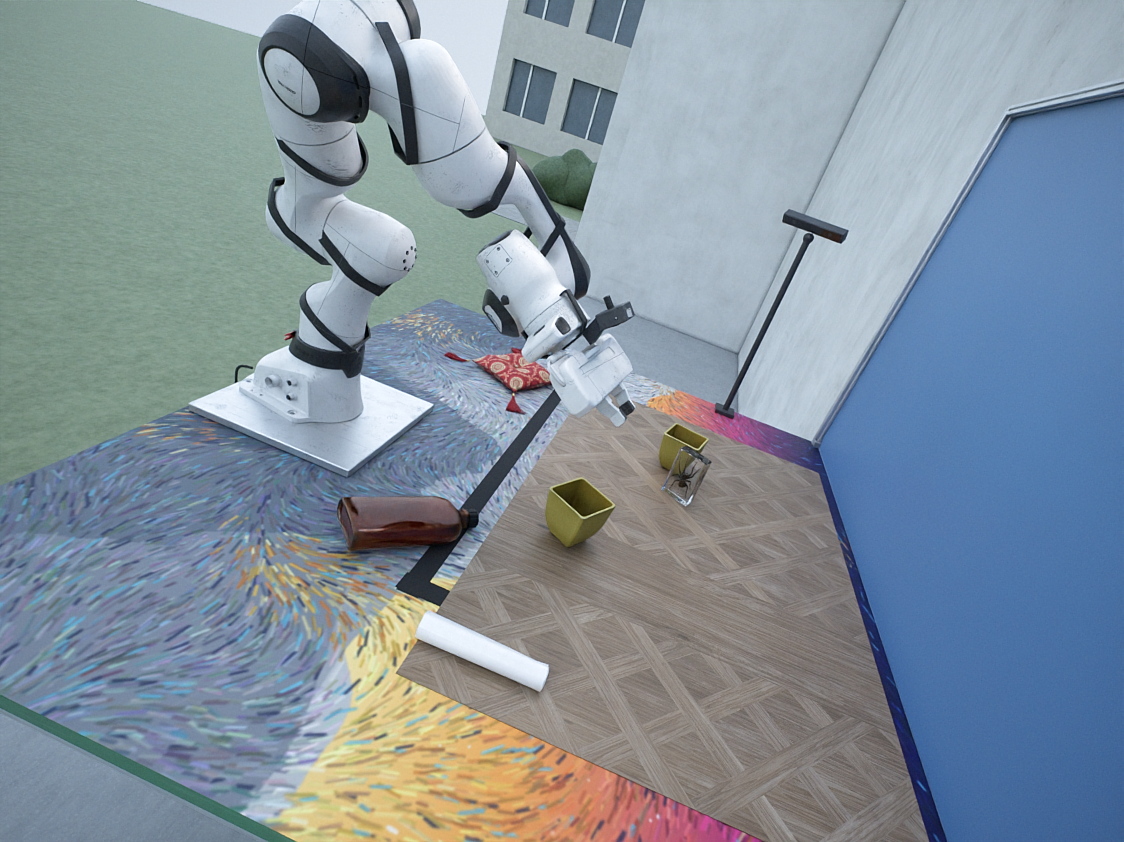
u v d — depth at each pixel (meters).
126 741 0.543
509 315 0.845
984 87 1.980
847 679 0.905
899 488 1.165
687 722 0.747
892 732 0.837
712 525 1.178
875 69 4.545
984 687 0.748
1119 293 0.787
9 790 1.196
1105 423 0.724
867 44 4.606
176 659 0.622
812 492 1.453
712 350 5.703
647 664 0.810
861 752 0.789
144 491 0.811
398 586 0.799
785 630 0.962
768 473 1.473
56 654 0.591
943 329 1.248
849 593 1.113
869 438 1.402
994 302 1.089
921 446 1.145
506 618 0.806
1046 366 0.875
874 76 4.452
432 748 0.622
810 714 0.820
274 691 0.624
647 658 0.820
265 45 0.604
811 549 1.212
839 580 1.142
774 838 0.647
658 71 5.065
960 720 0.766
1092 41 1.383
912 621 0.952
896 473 1.202
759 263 5.469
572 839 0.585
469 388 1.387
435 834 0.552
